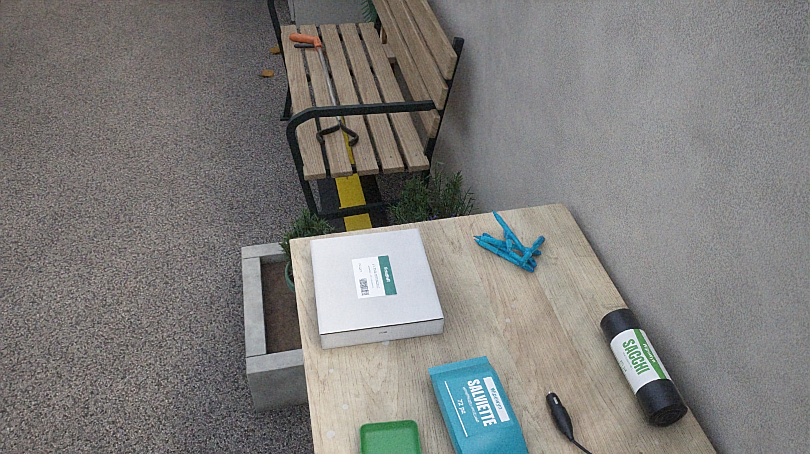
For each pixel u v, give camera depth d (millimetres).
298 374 1922
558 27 1420
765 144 860
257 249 2240
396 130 2384
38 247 2519
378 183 2833
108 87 3376
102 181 2816
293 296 2139
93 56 3608
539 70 1551
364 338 1143
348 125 2387
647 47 1096
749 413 966
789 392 880
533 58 1578
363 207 2373
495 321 1197
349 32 2935
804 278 825
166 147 3004
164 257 2487
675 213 1079
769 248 878
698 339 1064
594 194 1355
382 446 1009
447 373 1059
